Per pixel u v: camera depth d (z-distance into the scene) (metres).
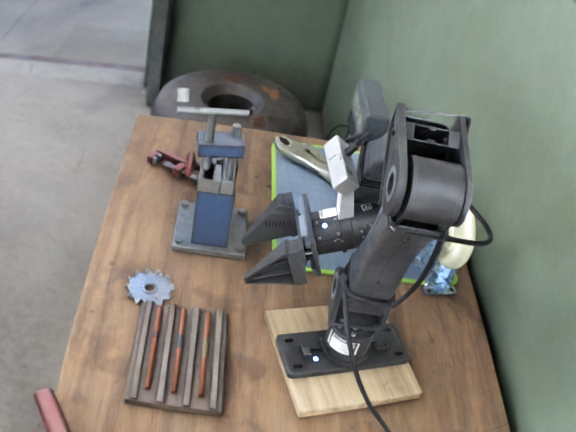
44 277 2.126
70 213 2.400
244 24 3.021
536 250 0.964
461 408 0.923
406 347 1.003
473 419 0.909
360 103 1.710
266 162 1.320
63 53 3.369
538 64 1.019
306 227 0.919
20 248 2.205
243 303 1.015
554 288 0.890
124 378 0.861
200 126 1.380
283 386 0.904
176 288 1.012
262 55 3.125
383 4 2.226
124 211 1.128
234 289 1.034
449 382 0.960
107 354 0.886
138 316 0.953
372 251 0.770
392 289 0.833
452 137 0.685
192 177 1.217
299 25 3.029
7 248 2.190
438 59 1.561
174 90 2.441
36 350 1.886
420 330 1.036
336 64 3.063
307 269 1.096
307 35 3.062
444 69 1.508
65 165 2.618
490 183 1.176
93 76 3.222
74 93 3.065
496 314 1.072
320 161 1.318
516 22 1.117
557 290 0.881
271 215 0.969
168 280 1.020
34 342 1.908
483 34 1.278
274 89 2.581
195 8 2.962
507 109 1.132
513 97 1.111
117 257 1.038
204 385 0.859
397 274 0.808
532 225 0.989
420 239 0.712
